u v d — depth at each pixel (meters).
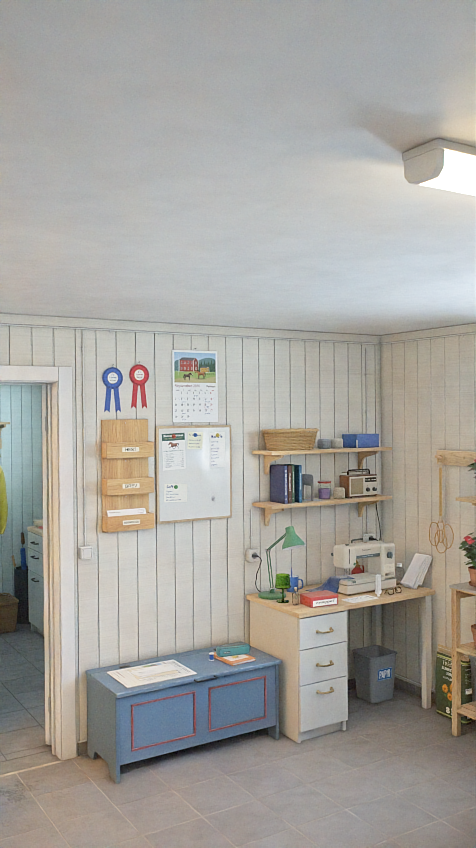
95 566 4.304
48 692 4.370
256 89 1.266
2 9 1.010
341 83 1.246
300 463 5.020
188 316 4.211
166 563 4.529
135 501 4.412
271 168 1.675
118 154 1.577
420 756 4.217
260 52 1.136
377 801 3.733
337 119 1.398
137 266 2.774
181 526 4.578
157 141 1.504
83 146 1.528
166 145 1.527
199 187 1.812
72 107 1.334
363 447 5.051
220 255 2.593
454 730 4.482
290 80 1.233
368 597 4.703
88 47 1.116
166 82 1.236
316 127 1.437
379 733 4.523
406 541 5.174
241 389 4.786
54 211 2.015
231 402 4.750
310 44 1.113
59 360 4.191
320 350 5.098
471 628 4.448
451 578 4.843
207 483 4.651
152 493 4.480
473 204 1.980
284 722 4.509
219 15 1.030
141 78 1.221
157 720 4.055
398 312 4.114
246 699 4.338
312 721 4.420
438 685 4.795
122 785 3.915
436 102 1.325
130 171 1.688
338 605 4.517
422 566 4.963
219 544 4.712
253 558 4.802
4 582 7.080
